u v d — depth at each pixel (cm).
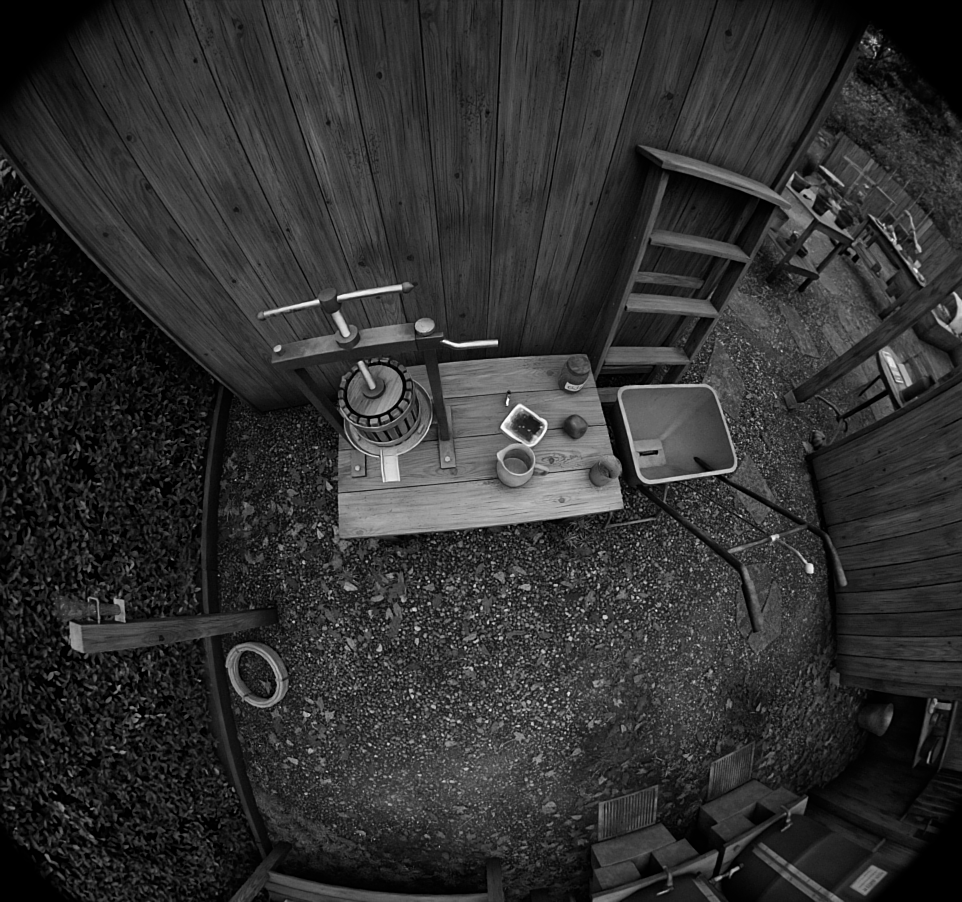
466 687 130.1
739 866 50.2
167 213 53.1
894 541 88.1
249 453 160.4
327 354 57.1
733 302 194.2
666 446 127.6
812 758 97.8
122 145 29.5
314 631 135.6
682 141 51.7
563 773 115.3
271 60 28.8
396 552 146.7
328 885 70.1
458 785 114.3
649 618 137.1
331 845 97.8
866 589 103.1
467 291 107.8
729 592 138.8
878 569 96.8
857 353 106.8
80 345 74.5
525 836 103.3
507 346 140.8
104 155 28.5
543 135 55.7
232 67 26.8
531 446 103.8
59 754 31.6
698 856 65.4
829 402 161.6
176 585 129.7
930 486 67.1
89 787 34.7
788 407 168.8
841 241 136.9
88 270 70.9
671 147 54.2
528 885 89.9
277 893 63.0
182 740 92.0
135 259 60.8
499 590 142.9
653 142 53.9
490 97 46.4
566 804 109.2
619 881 67.8
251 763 112.1
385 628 137.6
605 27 27.7
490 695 128.7
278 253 79.2
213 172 48.8
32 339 51.3
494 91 44.9
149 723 79.4
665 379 134.5
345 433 88.6
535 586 142.6
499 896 70.0
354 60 34.2
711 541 68.8
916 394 84.2
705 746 114.0
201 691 116.2
